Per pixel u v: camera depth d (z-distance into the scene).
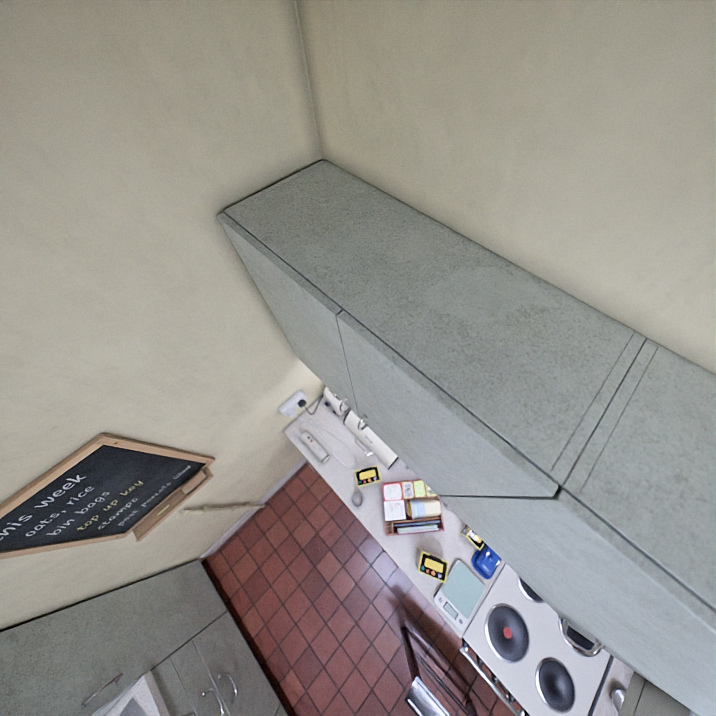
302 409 1.611
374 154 0.566
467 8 0.326
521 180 0.405
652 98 0.274
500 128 0.381
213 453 1.194
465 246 0.524
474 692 1.687
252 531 2.103
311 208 0.585
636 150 0.305
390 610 1.875
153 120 0.437
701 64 0.244
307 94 0.577
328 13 0.446
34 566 0.843
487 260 0.505
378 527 1.354
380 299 0.461
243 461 1.465
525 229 0.447
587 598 0.480
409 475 1.468
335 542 2.065
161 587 1.501
